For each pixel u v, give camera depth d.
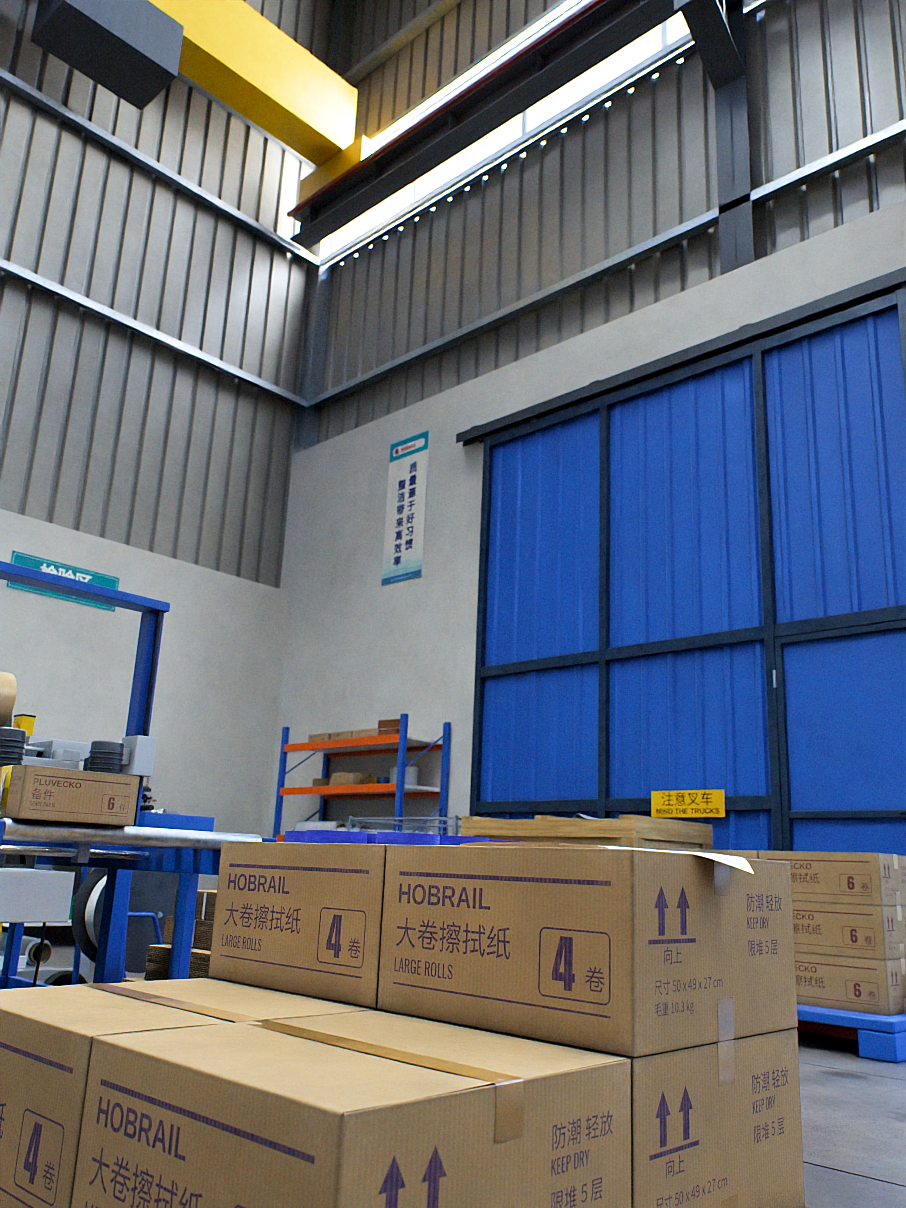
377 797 7.868
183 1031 1.313
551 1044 1.338
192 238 9.453
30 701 7.448
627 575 6.616
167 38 8.232
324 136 9.608
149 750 2.978
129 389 8.674
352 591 8.766
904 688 5.175
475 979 1.463
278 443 9.833
